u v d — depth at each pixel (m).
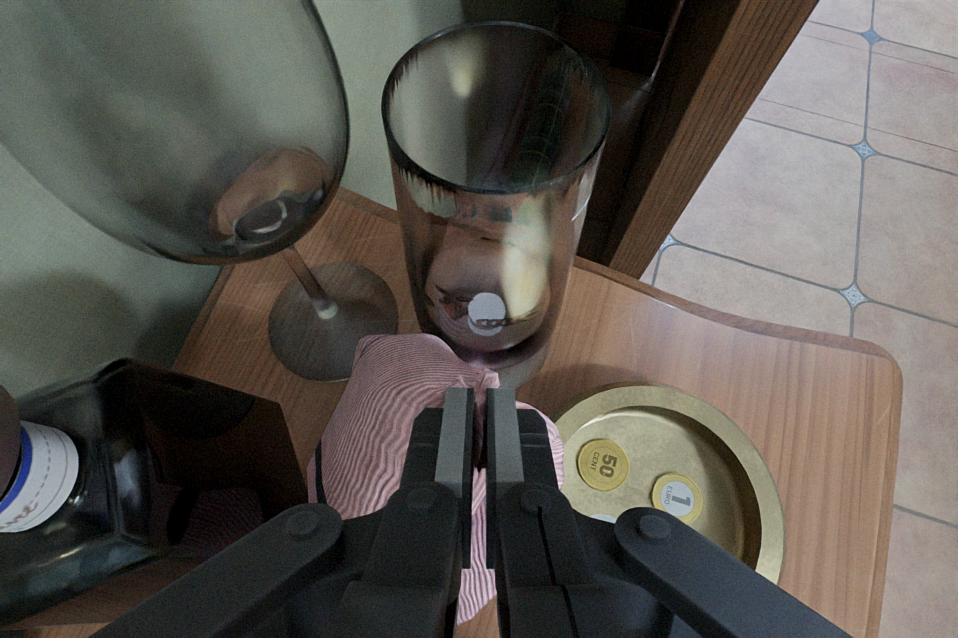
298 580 0.074
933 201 1.286
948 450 1.053
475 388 0.130
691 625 0.071
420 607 0.063
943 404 1.090
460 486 0.094
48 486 0.116
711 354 0.278
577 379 0.271
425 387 0.134
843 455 0.258
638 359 0.276
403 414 0.140
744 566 0.076
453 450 0.102
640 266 0.579
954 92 1.427
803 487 0.252
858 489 0.252
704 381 0.272
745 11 0.300
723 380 0.272
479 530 0.215
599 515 0.235
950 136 1.367
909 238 1.244
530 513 0.085
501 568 0.089
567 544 0.079
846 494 0.251
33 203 0.210
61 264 0.231
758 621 0.067
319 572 0.078
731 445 0.225
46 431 0.121
